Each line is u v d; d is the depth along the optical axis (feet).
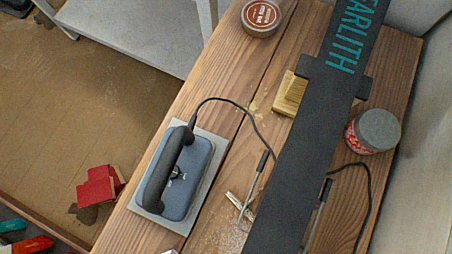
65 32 4.809
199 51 4.042
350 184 1.398
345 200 1.374
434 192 1.081
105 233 1.356
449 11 1.472
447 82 1.307
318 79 1.126
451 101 1.217
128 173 4.245
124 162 4.304
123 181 3.979
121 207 1.395
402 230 1.172
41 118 4.592
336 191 1.389
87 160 4.331
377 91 1.562
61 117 4.586
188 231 1.317
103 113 4.586
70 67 4.900
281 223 0.949
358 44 1.176
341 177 1.411
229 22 1.746
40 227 3.899
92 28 4.242
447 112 1.214
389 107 1.528
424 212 1.087
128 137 4.436
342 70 1.137
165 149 1.071
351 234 1.321
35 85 4.803
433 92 1.394
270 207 0.967
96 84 4.770
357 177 1.409
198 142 1.299
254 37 1.704
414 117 1.476
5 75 4.892
